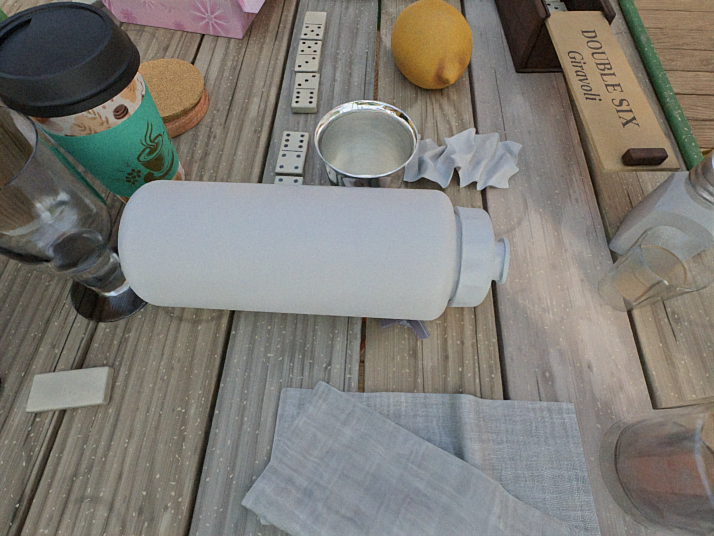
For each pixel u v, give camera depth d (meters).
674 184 0.267
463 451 0.238
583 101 0.316
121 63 0.239
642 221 0.283
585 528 0.233
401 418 0.260
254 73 0.418
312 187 0.243
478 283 0.229
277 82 0.412
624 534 0.233
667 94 0.392
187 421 0.261
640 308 0.298
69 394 0.260
